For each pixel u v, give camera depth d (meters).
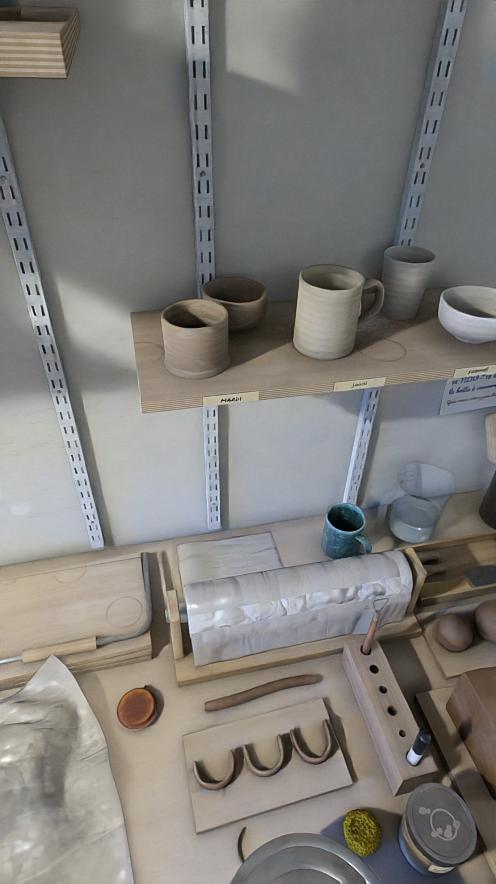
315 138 0.727
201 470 1.069
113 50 0.621
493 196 0.839
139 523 1.126
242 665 0.930
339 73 0.686
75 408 0.912
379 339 0.754
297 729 0.861
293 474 1.137
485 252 0.899
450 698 0.867
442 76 0.701
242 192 0.750
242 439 1.041
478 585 1.089
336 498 1.220
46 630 0.959
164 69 0.642
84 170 0.690
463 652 0.970
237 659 0.938
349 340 0.702
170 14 0.613
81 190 0.703
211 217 0.746
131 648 0.935
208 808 0.776
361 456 1.125
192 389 0.649
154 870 0.731
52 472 0.988
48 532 1.083
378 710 0.833
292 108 0.698
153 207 0.736
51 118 0.648
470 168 0.802
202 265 0.786
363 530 1.102
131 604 1.002
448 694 0.905
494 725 0.757
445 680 0.941
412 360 0.713
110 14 0.601
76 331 0.824
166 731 0.865
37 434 0.928
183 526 1.163
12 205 0.683
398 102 0.723
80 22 0.600
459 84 0.727
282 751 0.820
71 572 1.055
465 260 0.900
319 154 0.741
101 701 0.900
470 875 0.736
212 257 0.782
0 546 1.078
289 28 0.645
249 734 0.853
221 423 1.004
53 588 1.026
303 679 0.920
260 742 0.844
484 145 0.786
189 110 0.668
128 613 0.988
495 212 0.857
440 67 0.695
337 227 0.813
